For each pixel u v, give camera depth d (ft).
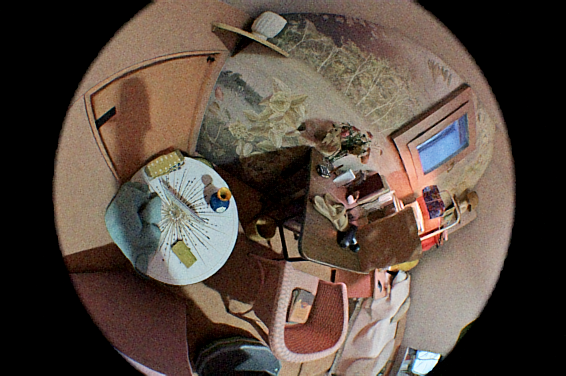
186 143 2.756
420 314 2.319
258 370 0.998
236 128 2.716
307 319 1.998
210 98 2.162
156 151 1.646
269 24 0.779
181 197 1.552
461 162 1.376
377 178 2.568
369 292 3.021
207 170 1.978
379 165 2.635
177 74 0.933
